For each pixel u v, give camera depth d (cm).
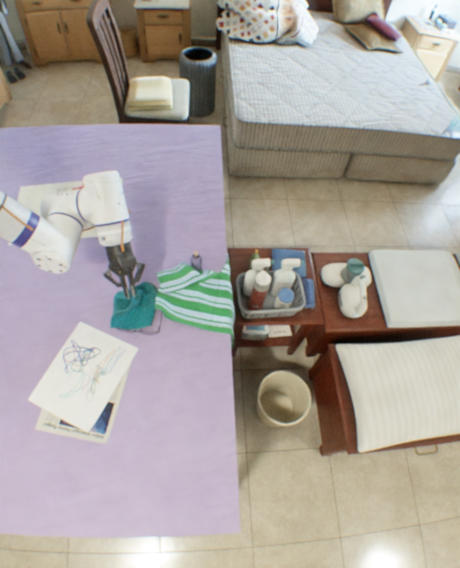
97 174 90.6
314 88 251.7
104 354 106.8
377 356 145.8
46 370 102.8
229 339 112.7
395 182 282.1
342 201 265.7
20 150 146.9
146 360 107.1
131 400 101.0
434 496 170.6
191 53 274.2
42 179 139.4
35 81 314.4
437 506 168.2
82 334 109.2
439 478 175.2
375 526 162.4
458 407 136.3
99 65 333.1
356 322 164.6
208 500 90.2
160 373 105.6
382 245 248.2
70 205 94.6
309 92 249.3
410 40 336.6
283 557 153.5
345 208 262.5
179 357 108.5
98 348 107.5
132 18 332.6
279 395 190.0
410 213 266.4
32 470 89.2
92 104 300.2
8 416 95.3
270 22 264.1
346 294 161.9
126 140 154.2
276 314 152.2
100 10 187.8
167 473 92.5
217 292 120.0
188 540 154.1
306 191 267.5
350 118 236.9
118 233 96.6
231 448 97.1
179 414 100.3
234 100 235.1
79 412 97.9
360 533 160.5
